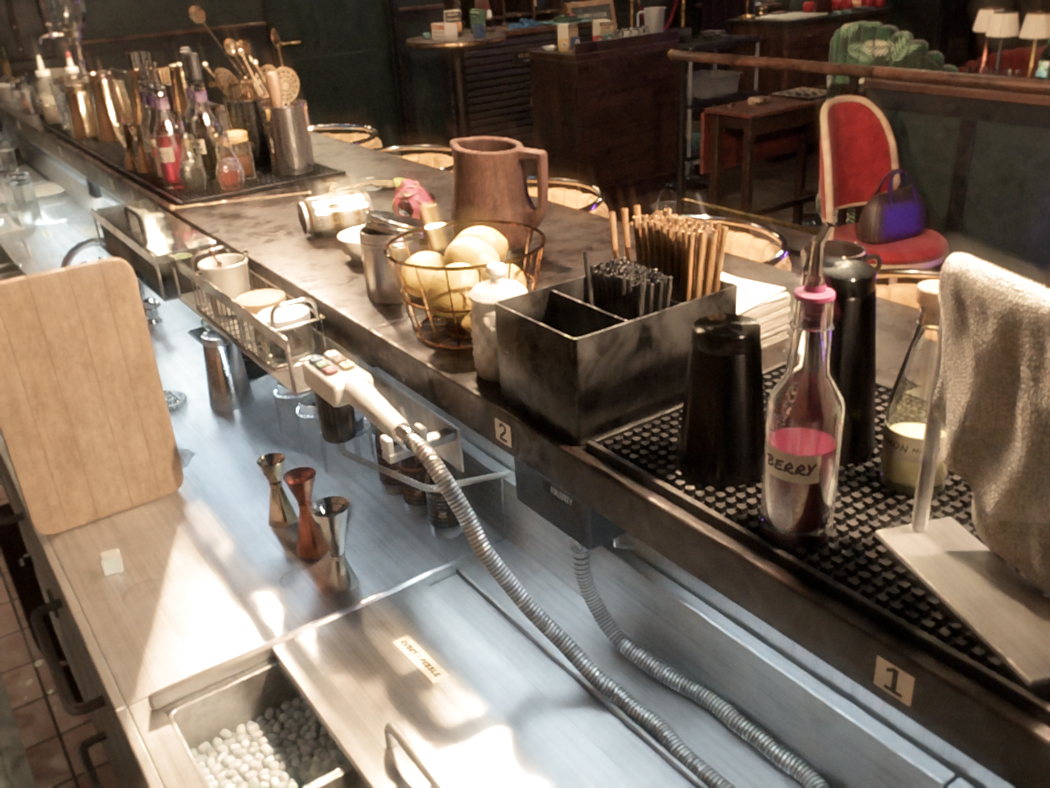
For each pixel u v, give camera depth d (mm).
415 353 1181
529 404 996
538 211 1439
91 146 2580
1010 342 607
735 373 807
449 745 969
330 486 1483
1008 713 603
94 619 1216
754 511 808
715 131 4644
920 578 709
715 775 917
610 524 1036
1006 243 3413
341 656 1100
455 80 5253
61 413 1349
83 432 1376
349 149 2379
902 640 669
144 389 1408
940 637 660
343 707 1026
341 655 1101
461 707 1016
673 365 984
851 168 3584
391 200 1886
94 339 1343
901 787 835
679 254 984
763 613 766
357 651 1106
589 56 5462
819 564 744
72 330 1322
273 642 1126
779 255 1750
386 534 1354
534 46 6939
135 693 1090
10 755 2062
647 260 1029
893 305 1237
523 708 1010
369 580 1259
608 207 5849
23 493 1355
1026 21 3445
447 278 1116
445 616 1154
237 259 1568
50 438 1352
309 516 1297
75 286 1305
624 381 950
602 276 980
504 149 1484
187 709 1073
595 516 1018
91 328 1336
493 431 1055
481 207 1427
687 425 848
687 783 927
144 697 1083
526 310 1024
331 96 6245
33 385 1315
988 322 620
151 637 1178
